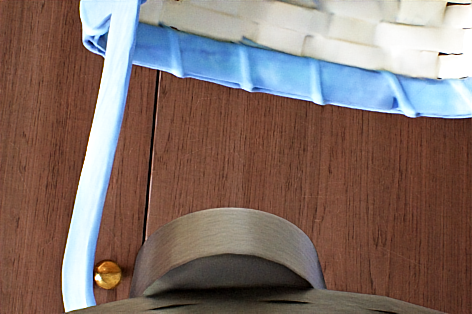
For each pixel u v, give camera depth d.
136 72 1.489
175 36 0.455
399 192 1.586
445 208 1.606
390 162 1.592
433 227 1.591
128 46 0.363
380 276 1.544
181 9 0.460
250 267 0.055
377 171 1.581
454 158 1.631
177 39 0.456
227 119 1.519
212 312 0.052
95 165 0.358
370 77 0.496
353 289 1.525
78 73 1.461
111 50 0.374
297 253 0.058
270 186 1.518
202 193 1.481
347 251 1.535
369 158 1.582
